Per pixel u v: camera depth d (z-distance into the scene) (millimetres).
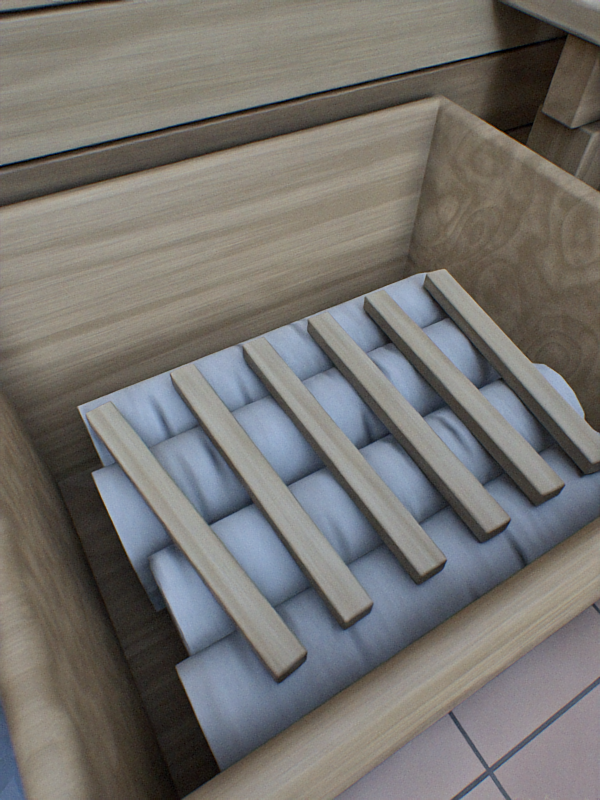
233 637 356
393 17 501
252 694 328
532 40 605
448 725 536
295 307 647
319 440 419
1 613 237
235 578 348
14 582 247
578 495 421
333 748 212
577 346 522
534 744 528
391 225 638
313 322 505
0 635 231
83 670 294
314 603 366
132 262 493
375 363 497
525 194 507
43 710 215
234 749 316
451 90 593
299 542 365
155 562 374
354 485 393
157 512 378
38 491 436
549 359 557
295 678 336
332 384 479
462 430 448
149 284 518
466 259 604
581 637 591
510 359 477
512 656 413
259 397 493
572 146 554
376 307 520
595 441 421
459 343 515
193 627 357
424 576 354
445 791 503
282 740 214
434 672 228
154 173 454
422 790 503
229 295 580
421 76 561
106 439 417
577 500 419
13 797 488
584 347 515
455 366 471
